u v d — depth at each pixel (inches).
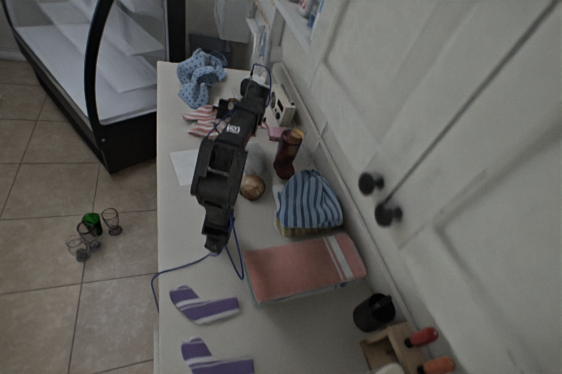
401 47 13.01
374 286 34.60
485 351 10.03
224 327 28.21
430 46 11.75
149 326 57.33
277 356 27.82
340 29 17.93
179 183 37.93
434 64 11.47
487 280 10.10
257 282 28.56
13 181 68.98
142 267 64.36
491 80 9.38
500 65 9.16
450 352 25.93
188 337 26.79
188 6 98.15
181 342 26.37
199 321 27.50
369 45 15.08
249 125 24.17
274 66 65.40
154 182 79.99
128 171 79.94
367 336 31.54
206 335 27.32
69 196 70.37
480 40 9.64
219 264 32.29
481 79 9.68
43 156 75.56
